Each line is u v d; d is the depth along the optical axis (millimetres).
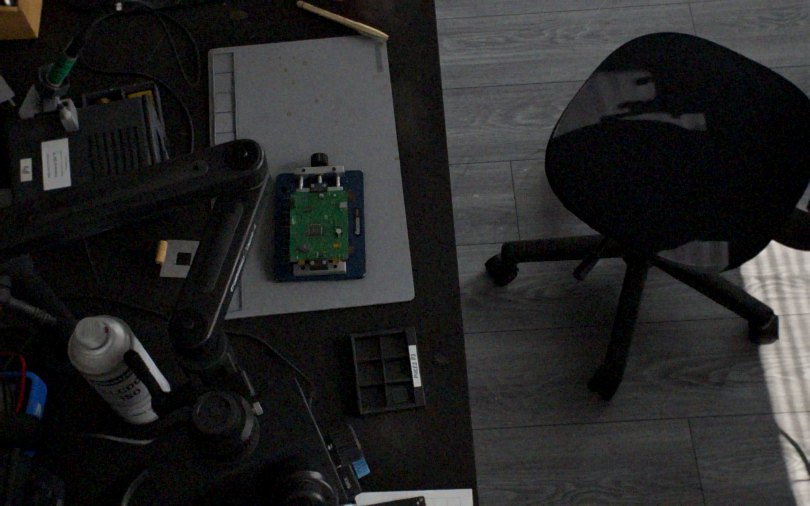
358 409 1167
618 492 1867
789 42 2298
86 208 975
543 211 2126
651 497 1862
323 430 1169
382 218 1284
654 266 2064
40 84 1236
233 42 1414
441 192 1302
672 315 2017
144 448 831
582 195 1610
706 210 1588
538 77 2274
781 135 1644
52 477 1098
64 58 1216
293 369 1189
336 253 1236
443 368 1198
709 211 1587
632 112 1670
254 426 809
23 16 1383
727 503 1855
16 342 1225
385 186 1305
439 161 1323
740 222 1579
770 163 1622
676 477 1877
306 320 1229
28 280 1042
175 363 1209
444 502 1129
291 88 1375
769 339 1953
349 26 1412
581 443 1908
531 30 2332
